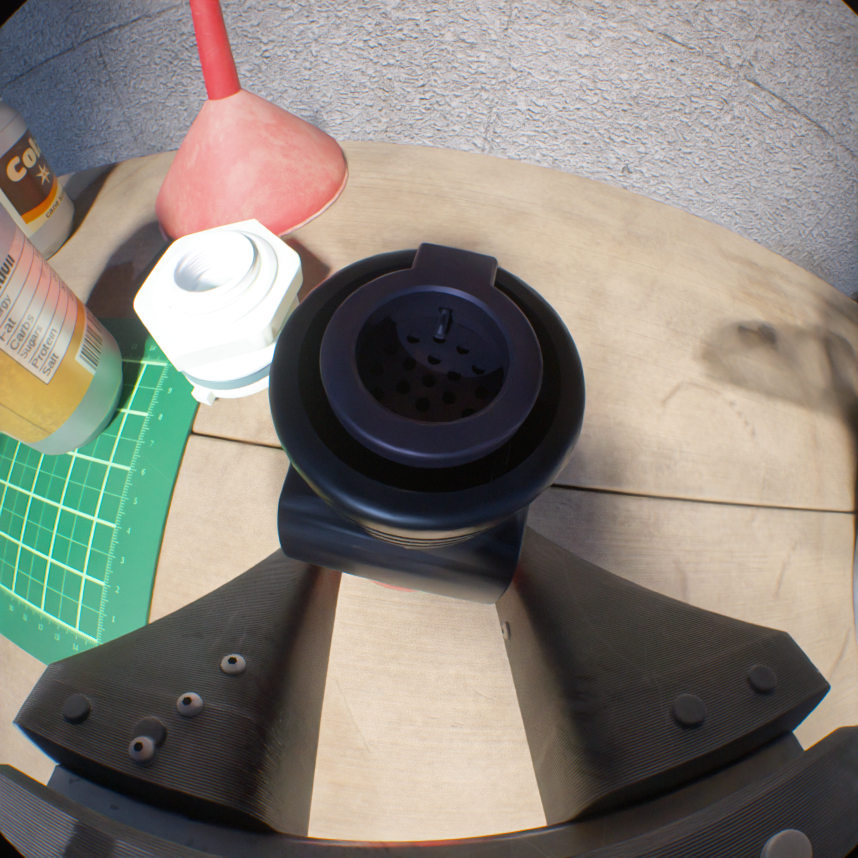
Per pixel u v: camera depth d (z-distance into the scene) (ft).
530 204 0.720
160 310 0.375
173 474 0.459
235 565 0.437
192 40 0.673
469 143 1.071
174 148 1.055
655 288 0.668
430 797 0.351
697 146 0.882
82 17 0.445
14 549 0.380
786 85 0.557
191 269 0.414
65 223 0.583
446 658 0.421
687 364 0.608
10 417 0.297
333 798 0.340
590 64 0.745
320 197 0.637
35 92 0.620
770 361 0.634
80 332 0.365
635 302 0.646
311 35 0.727
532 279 0.638
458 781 0.362
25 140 0.375
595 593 0.183
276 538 0.455
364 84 0.892
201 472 0.474
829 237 0.959
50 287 0.303
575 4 0.587
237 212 0.565
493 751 0.379
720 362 0.612
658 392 0.580
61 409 0.358
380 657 0.416
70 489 0.430
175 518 0.448
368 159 0.741
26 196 0.443
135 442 0.468
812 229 0.970
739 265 0.748
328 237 0.640
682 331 0.635
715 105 0.730
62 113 0.761
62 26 0.436
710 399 0.587
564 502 0.502
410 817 0.337
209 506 0.460
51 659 0.335
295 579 0.204
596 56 0.716
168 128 0.968
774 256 0.802
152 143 1.014
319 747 0.366
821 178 0.767
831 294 0.801
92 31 0.511
